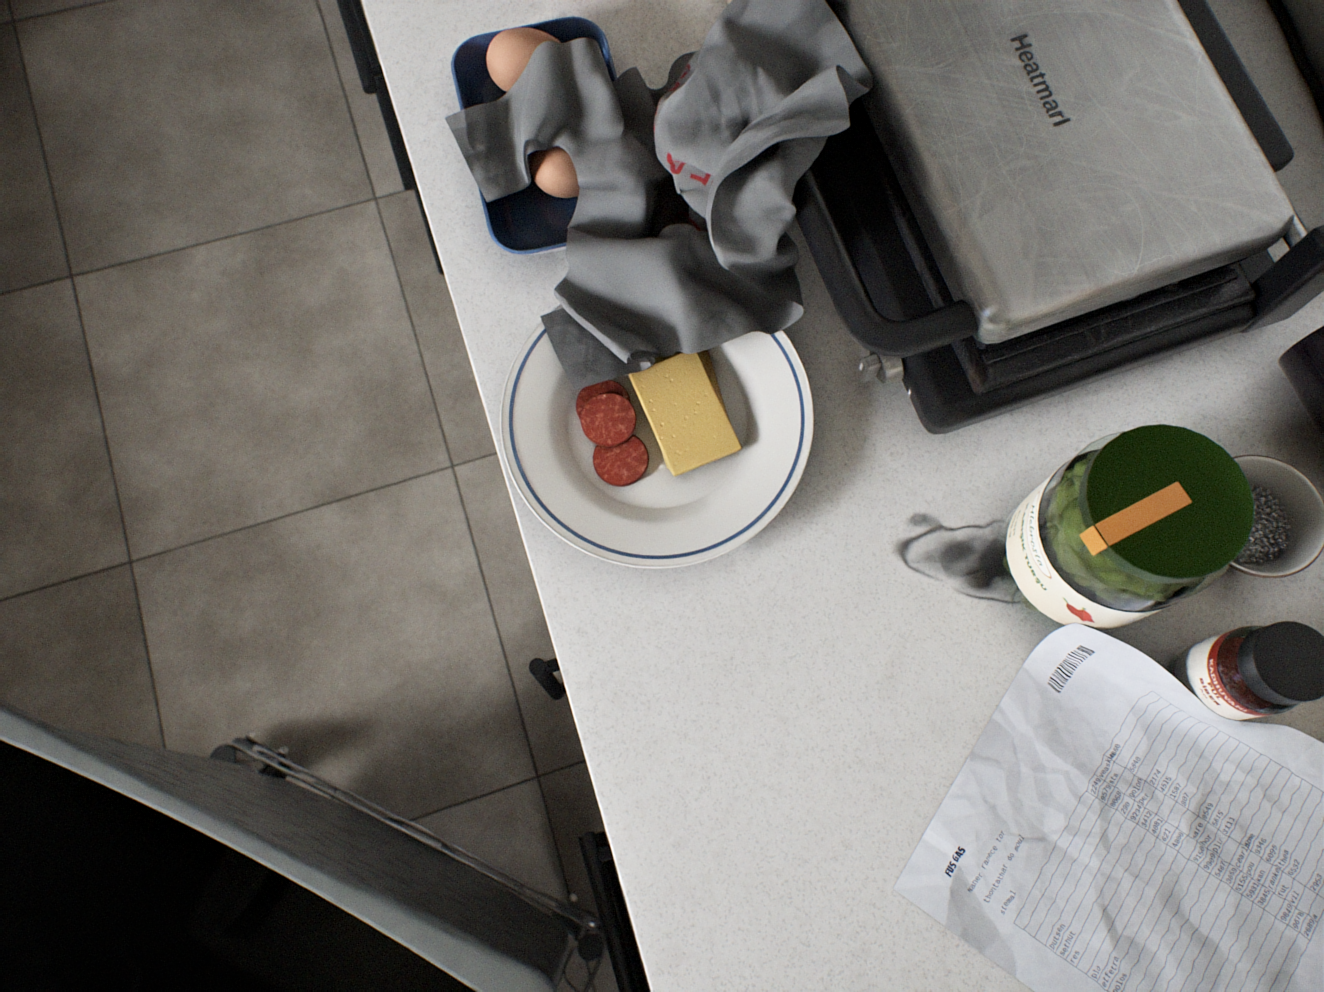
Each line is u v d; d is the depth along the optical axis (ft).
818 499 2.476
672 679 2.364
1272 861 2.266
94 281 5.862
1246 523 1.952
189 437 5.626
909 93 2.311
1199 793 2.300
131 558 5.456
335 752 5.196
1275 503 2.401
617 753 2.322
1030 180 2.254
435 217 2.672
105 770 2.390
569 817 5.114
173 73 6.209
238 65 6.227
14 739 2.409
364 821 4.371
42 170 6.039
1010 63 2.329
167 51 6.247
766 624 2.397
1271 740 2.290
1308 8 2.743
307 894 4.672
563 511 2.405
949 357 2.409
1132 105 2.300
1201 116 2.292
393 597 5.398
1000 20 2.358
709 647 2.383
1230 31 2.809
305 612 5.378
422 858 4.087
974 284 2.209
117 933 4.130
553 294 2.616
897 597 2.414
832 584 2.422
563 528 2.388
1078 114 2.295
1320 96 2.732
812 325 2.594
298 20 6.309
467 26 2.820
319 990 4.574
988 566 2.432
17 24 6.284
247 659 5.317
